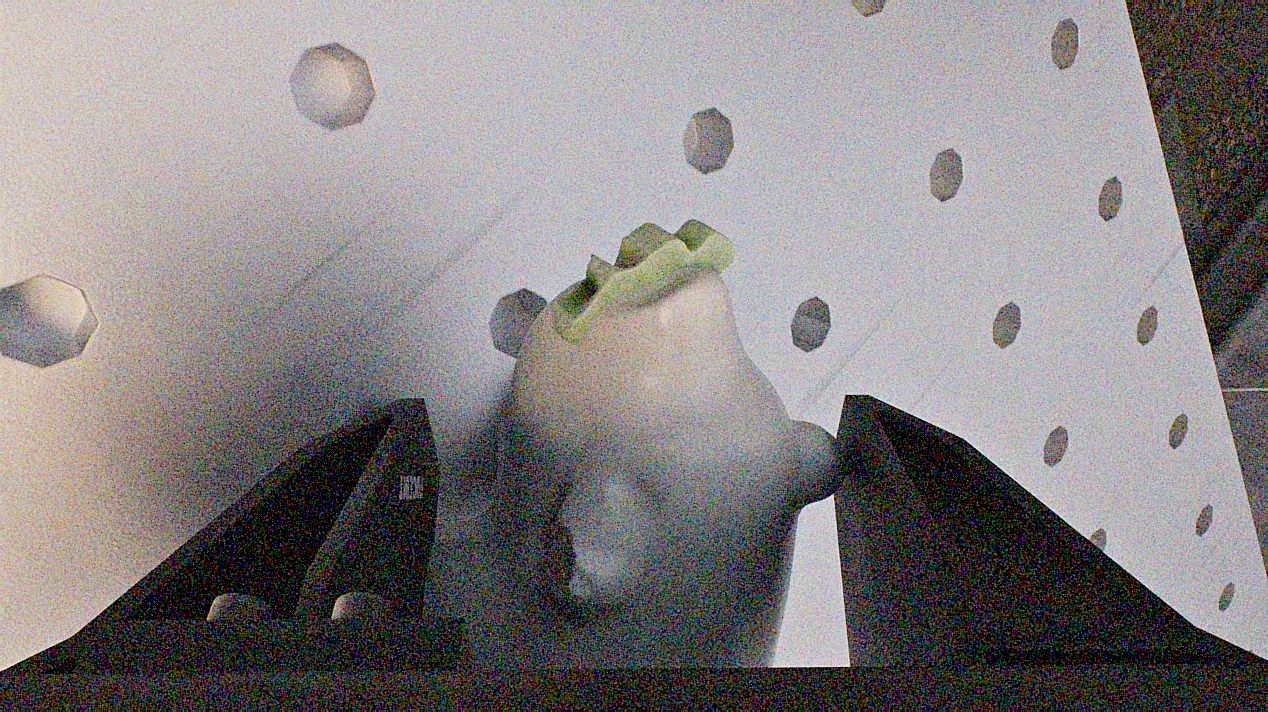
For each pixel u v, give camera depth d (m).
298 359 0.152
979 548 0.111
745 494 0.106
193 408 0.145
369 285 0.156
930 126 0.224
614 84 0.174
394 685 0.053
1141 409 0.310
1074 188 0.262
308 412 0.155
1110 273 0.282
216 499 0.150
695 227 0.113
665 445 0.102
